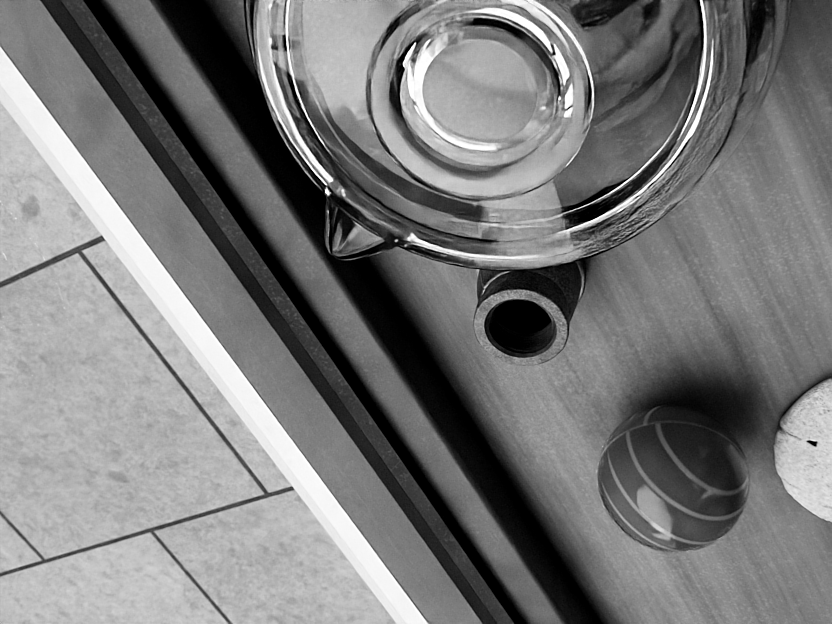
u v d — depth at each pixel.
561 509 0.534
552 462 0.518
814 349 0.456
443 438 0.491
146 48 0.410
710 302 0.453
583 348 0.478
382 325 0.472
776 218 0.426
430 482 0.506
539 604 0.538
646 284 0.454
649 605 0.559
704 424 0.452
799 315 0.448
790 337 0.455
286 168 0.443
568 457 0.515
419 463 0.501
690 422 0.452
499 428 0.513
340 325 0.465
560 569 0.556
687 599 0.552
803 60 0.390
